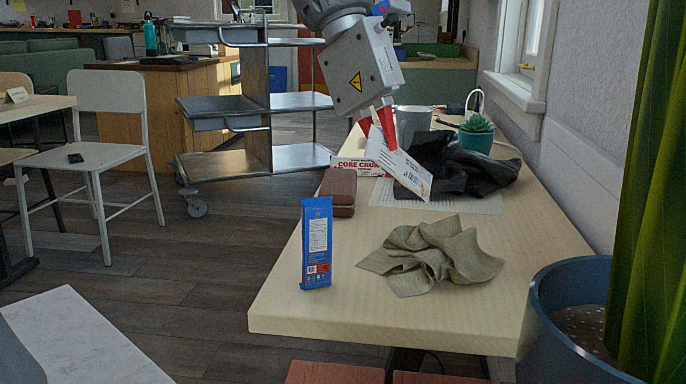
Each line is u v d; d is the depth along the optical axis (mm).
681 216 227
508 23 1629
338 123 5130
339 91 619
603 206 699
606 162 696
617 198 653
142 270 2116
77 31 6130
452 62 2269
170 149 3376
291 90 6611
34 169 3384
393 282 593
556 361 249
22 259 2202
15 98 1810
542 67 1071
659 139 235
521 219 792
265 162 2834
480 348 509
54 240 2392
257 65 2722
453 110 1650
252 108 2840
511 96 1245
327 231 556
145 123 2355
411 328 513
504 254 673
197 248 2322
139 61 3234
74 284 2000
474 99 2301
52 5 6705
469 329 509
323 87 6535
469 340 507
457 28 3413
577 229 798
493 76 1571
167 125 3321
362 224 768
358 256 664
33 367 610
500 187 913
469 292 579
